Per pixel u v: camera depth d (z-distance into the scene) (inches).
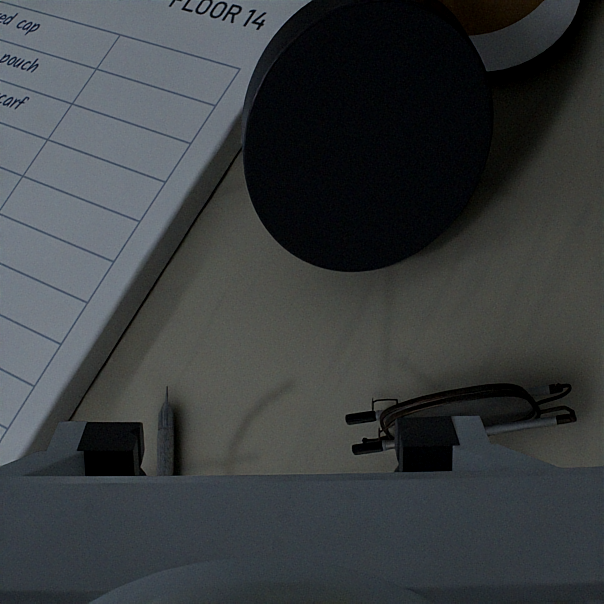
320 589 5.34
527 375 18.95
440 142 19.20
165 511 7.28
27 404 20.88
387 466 19.00
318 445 19.52
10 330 21.68
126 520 7.17
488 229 20.27
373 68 18.66
